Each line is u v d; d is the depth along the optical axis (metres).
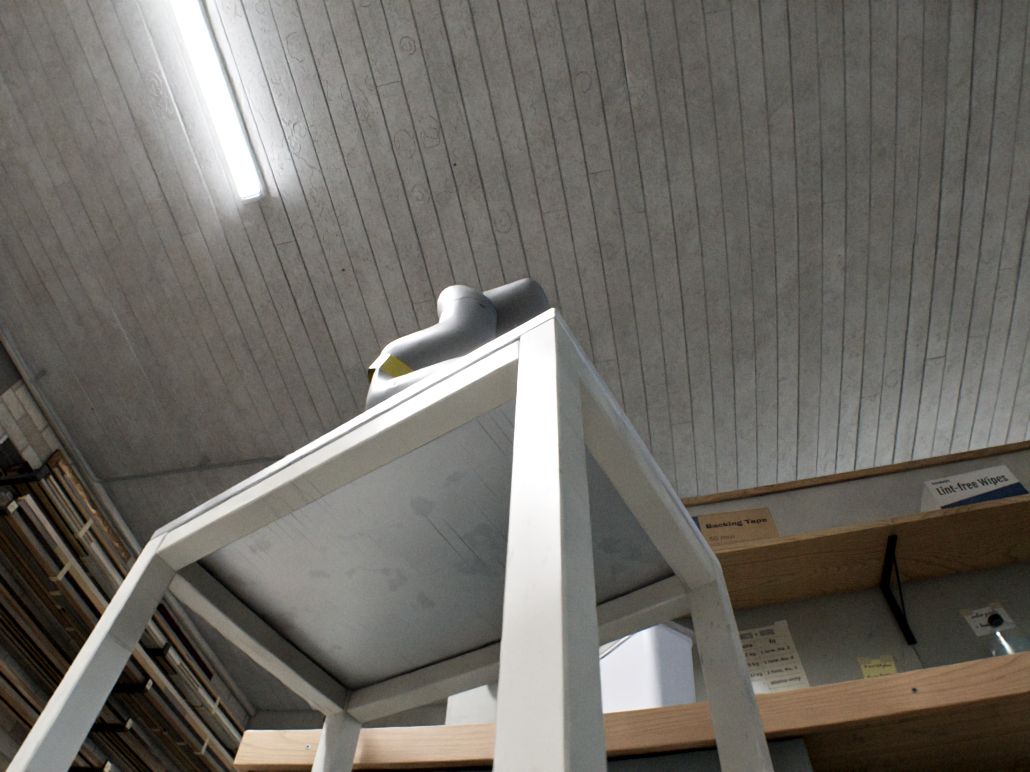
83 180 2.317
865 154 2.135
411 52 2.062
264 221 2.378
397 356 0.925
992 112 2.027
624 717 0.699
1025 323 2.407
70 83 2.137
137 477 2.936
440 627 0.662
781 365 2.568
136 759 2.768
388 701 0.689
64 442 2.919
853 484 1.917
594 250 2.375
